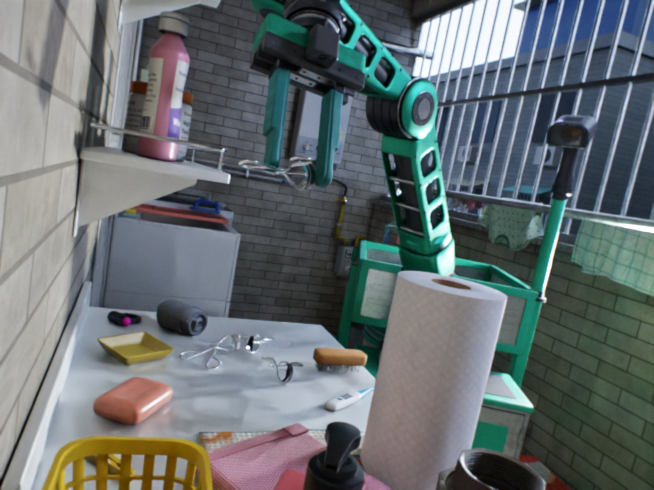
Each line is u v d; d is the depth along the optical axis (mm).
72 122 554
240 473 512
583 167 2234
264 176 3628
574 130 1201
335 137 589
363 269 1341
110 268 2266
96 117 827
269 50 565
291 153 3603
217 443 599
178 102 720
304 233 3835
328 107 600
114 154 654
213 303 2447
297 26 586
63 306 700
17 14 280
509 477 514
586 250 1788
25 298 412
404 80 887
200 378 772
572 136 1209
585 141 1200
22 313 407
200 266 2393
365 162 3882
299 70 594
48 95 399
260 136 3591
